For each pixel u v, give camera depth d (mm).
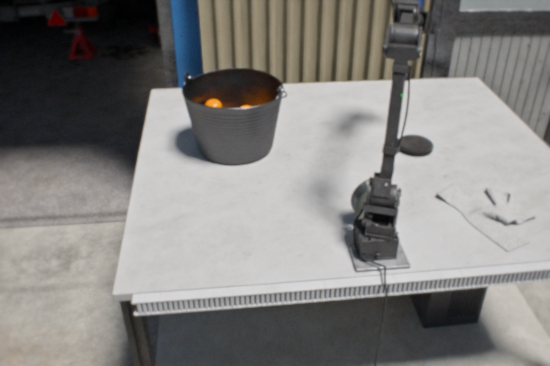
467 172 1825
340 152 1923
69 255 2729
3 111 4054
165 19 2434
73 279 2588
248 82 1965
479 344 1992
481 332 2039
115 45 5235
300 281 1395
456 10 2445
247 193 1710
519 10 2477
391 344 1991
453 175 1809
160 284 1375
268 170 1821
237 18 2355
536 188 1750
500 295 2199
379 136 2023
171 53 2523
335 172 1816
